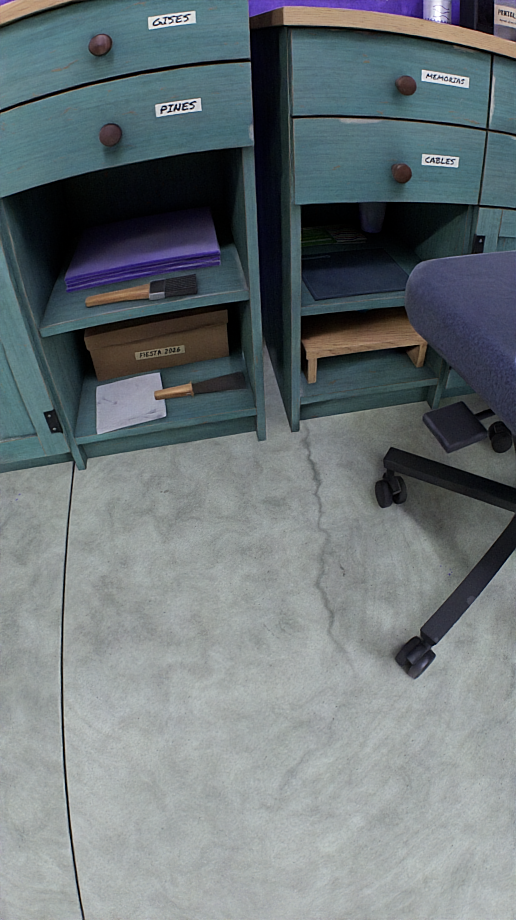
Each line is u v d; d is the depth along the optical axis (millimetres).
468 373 498
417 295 551
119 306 791
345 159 657
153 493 944
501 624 720
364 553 838
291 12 474
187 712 654
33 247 748
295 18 481
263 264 1094
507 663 670
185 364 1071
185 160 981
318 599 782
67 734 616
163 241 896
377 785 563
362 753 600
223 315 1008
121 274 847
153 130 571
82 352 1071
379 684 674
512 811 496
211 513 909
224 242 945
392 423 1053
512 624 717
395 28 499
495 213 747
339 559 833
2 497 941
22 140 528
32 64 455
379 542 852
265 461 992
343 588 794
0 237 617
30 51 441
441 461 974
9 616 753
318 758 600
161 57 499
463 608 637
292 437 1035
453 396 1106
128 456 1013
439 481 802
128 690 675
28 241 721
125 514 911
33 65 457
